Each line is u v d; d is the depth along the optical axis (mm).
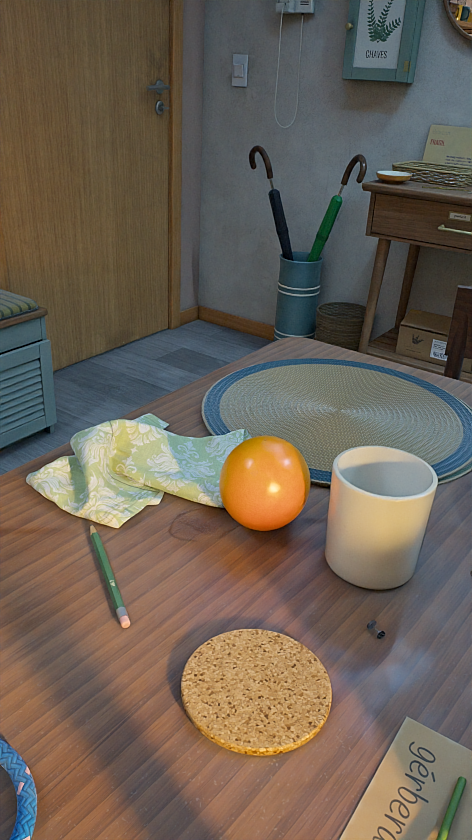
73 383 2650
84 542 590
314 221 2823
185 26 2727
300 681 458
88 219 2627
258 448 580
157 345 3041
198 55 2835
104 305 2837
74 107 2419
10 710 436
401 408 831
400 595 547
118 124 2604
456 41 2281
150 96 2692
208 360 2912
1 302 2043
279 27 2625
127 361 2865
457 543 611
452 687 467
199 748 417
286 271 2751
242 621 514
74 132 2452
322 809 386
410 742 426
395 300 2731
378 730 434
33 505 635
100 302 2813
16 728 424
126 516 610
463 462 724
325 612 526
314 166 2738
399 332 2426
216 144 2975
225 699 442
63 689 452
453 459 730
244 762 410
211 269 3230
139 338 3079
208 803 387
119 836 368
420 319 2409
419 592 551
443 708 451
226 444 718
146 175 2806
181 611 521
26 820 363
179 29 2686
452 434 777
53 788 391
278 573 565
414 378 918
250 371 917
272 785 398
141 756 411
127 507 622
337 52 2527
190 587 545
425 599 544
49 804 382
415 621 522
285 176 2830
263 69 2724
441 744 426
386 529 517
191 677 457
